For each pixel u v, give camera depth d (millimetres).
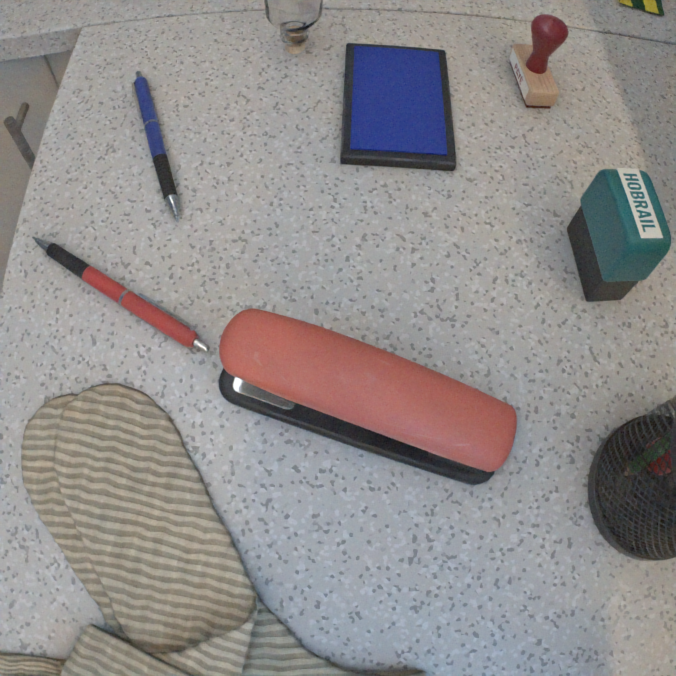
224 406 325
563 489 313
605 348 343
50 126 396
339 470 315
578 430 325
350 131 383
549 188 383
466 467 300
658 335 347
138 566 284
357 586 293
